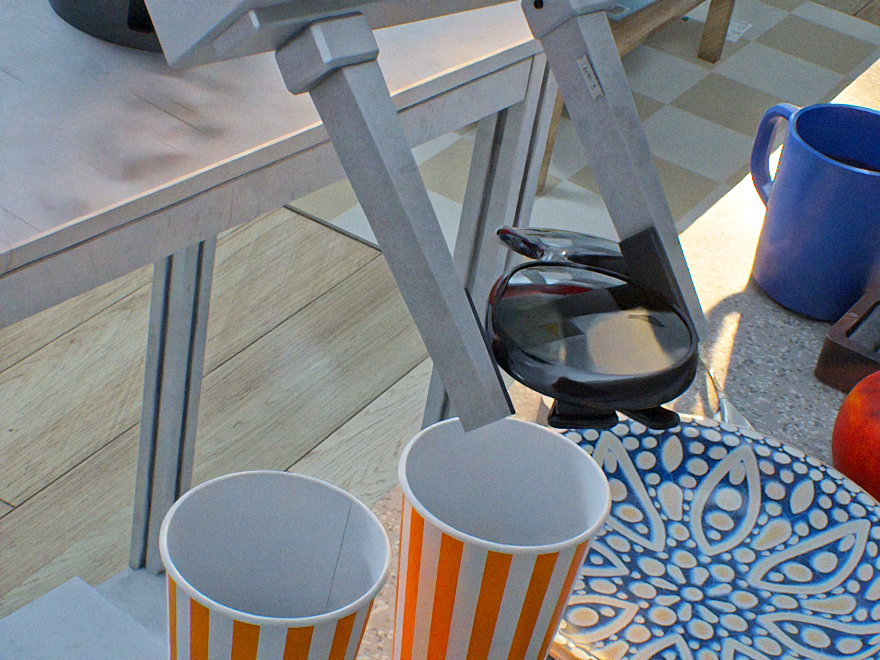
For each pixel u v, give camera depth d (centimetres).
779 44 362.4
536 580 62.2
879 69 132.0
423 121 125.6
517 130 136.7
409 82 122.4
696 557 81.9
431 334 44.1
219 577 63.4
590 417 43.8
